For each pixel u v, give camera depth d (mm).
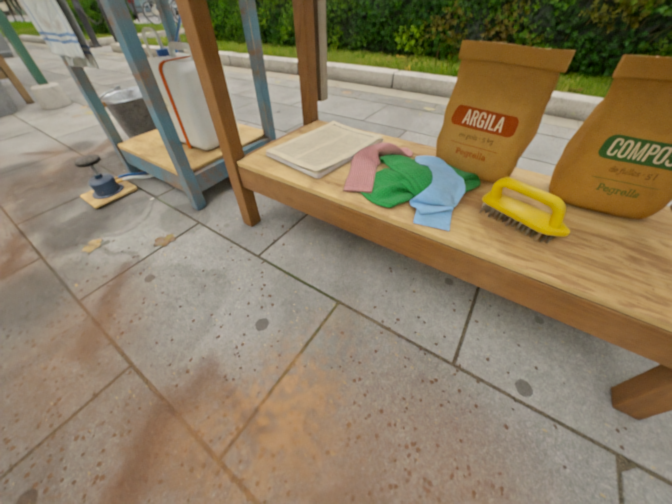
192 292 718
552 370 556
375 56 2765
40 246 857
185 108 912
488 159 612
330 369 568
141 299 701
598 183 522
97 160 969
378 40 2778
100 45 4848
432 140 1429
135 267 785
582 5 1843
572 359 572
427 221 541
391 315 662
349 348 602
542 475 432
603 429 476
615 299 401
